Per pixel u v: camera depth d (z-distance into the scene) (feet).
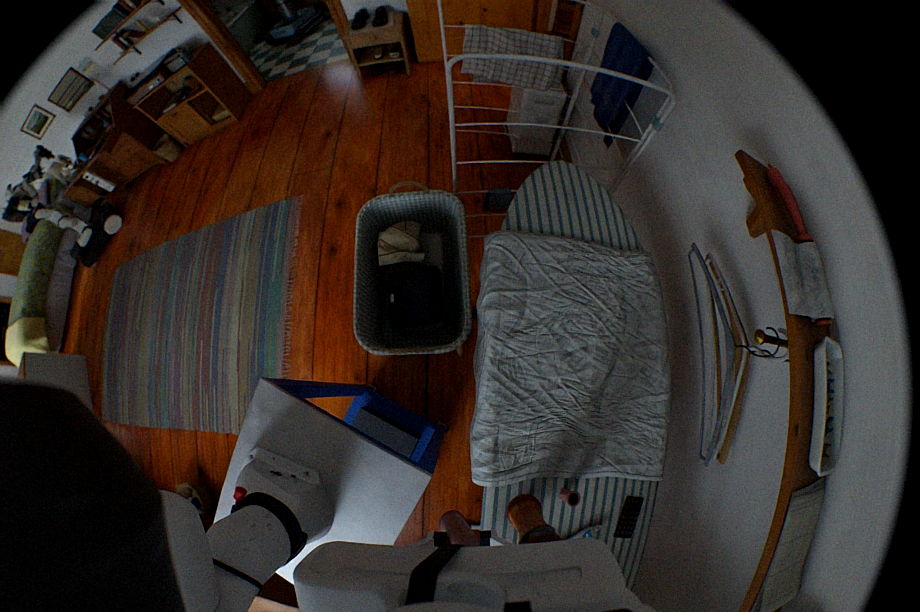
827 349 0.430
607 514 1.631
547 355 1.681
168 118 4.092
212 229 5.225
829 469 0.380
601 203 1.602
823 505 0.414
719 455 1.314
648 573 2.073
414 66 4.564
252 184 5.100
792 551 0.465
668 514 1.996
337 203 4.810
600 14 0.918
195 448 5.300
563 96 2.677
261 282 5.007
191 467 5.332
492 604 0.417
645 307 1.571
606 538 1.629
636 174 2.136
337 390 3.046
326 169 4.845
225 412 5.138
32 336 4.863
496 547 0.604
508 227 1.706
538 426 1.693
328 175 4.838
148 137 4.514
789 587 0.416
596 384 1.637
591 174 3.171
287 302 4.943
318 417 1.812
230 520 1.164
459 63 4.411
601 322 1.626
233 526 1.134
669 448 2.132
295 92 5.005
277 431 1.856
